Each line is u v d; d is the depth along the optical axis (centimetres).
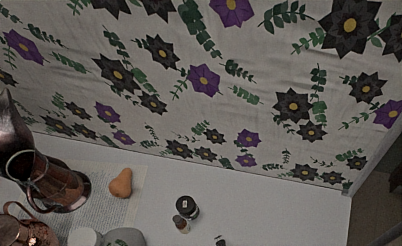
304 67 48.2
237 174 88.1
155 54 52.0
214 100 60.3
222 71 52.5
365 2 37.3
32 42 55.7
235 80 53.9
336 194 86.6
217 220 83.1
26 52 58.6
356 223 163.1
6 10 49.2
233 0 40.3
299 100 55.5
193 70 53.7
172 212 83.6
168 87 59.4
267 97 56.5
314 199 85.9
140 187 86.0
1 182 85.6
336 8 38.6
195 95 60.1
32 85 68.7
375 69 45.9
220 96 58.8
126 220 82.5
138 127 76.3
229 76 53.3
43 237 71.2
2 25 52.8
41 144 90.2
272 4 39.8
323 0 38.0
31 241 69.2
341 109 55.5
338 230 82.9
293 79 51.0
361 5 37.7
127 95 64.6
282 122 62.7
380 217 164.6
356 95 51.6
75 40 53.0
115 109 70.7
